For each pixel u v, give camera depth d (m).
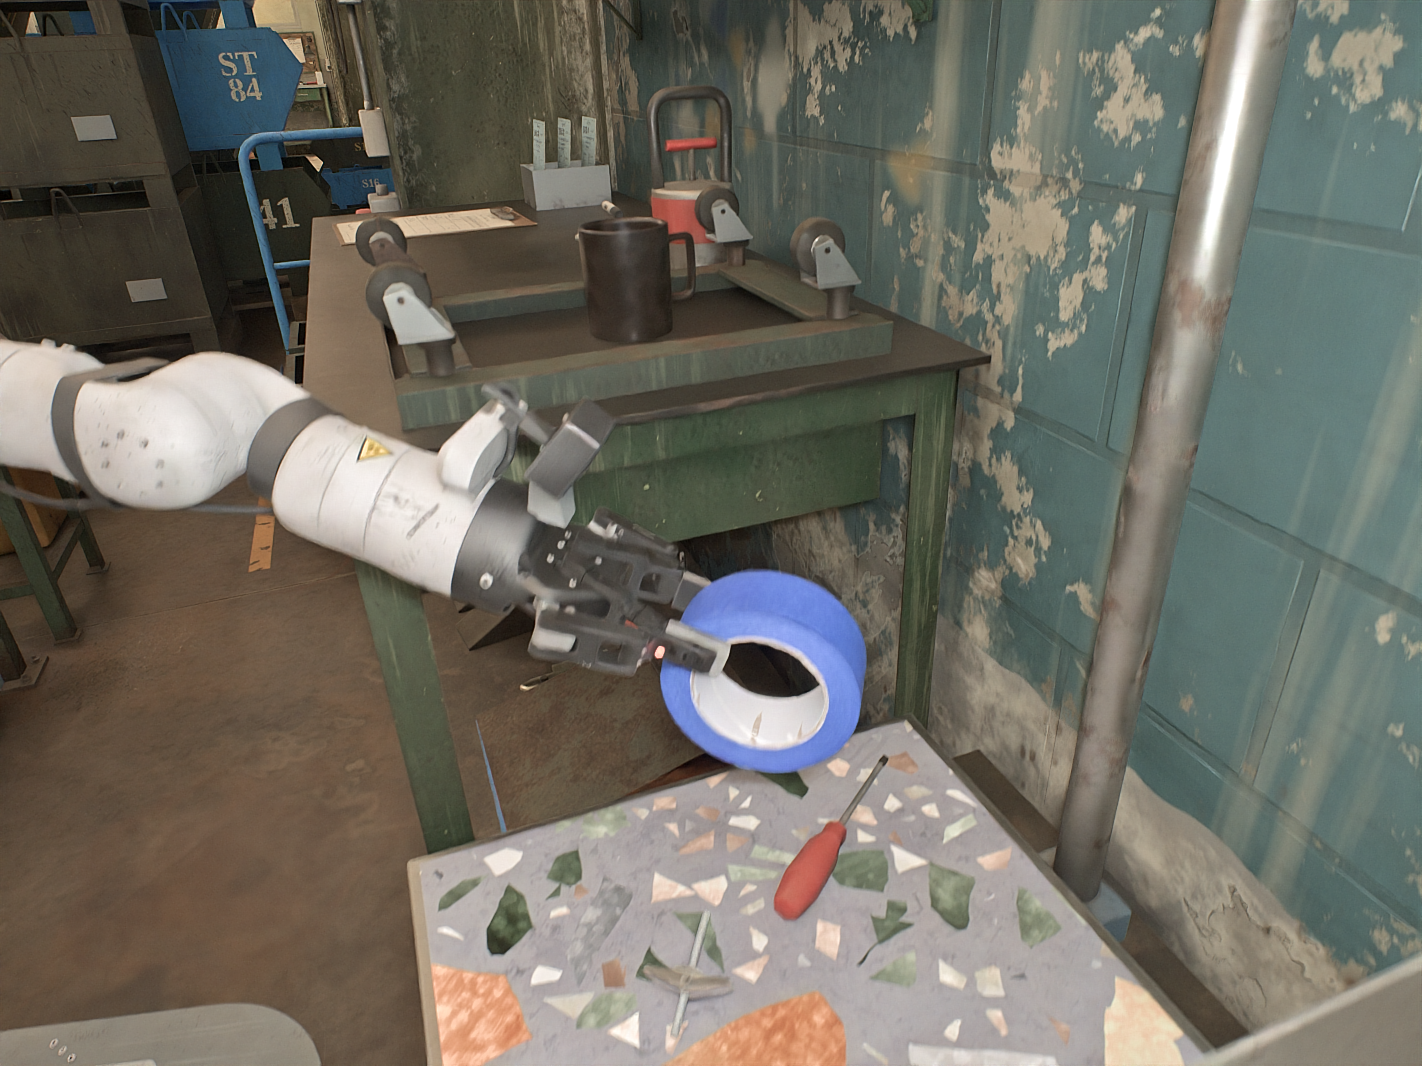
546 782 1.249
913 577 0.962
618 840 0.766
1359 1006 0.337
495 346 0.937
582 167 1.725
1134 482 0.587
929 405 0.874
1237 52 0.466
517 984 0.651
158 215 3.381
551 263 1.293
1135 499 0.590
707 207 1.028
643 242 0.888
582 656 0.485
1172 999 0.742
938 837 0.756
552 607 0.494
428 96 1.881
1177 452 0.564
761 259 1.264
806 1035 0.610
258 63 3.949
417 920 0.704
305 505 0.495
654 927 0.689
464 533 0.495
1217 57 0.474
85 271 3.376
